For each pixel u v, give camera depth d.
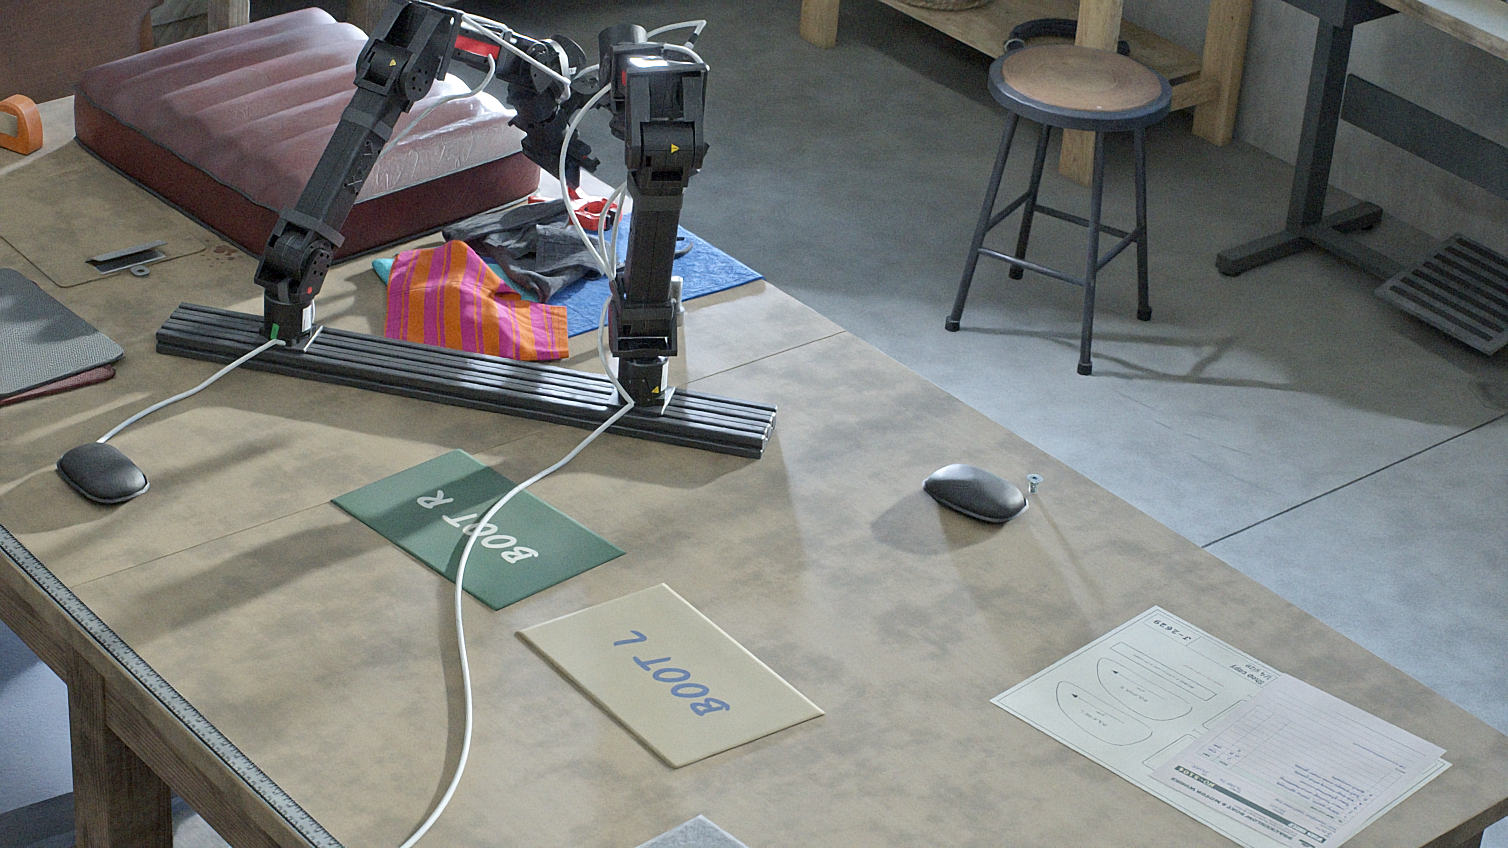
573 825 3.152
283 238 3.886
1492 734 3.418
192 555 3.535
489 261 4.229
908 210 6.495
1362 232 6.586
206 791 3.352
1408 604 5.284
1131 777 3.299
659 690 3.375
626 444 3.835
